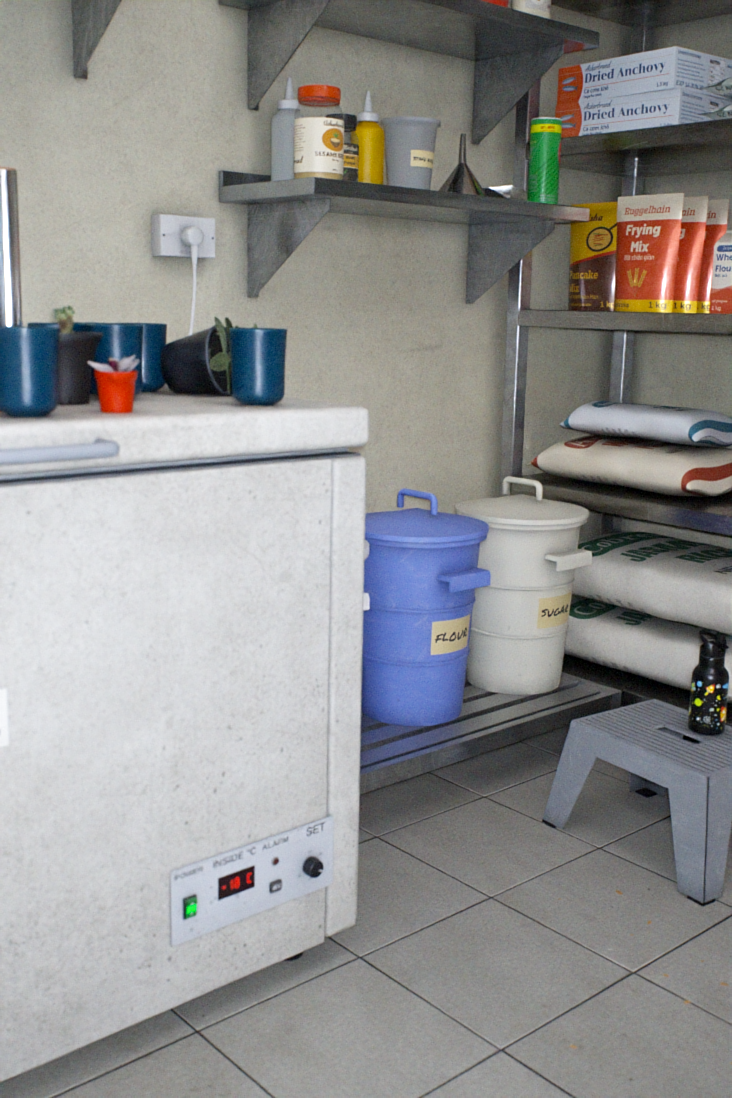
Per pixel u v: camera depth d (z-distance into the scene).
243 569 1.549
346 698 1.712
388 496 2.698
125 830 1.493
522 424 2.844
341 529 1.651
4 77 1.958
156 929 1.552
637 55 2.500
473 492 2.886
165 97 2.159
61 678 1.396
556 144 2.476
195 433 1.459
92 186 2.093
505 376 2.826
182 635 1.501
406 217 2.534
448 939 1.878
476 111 2.664
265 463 1.551
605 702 2.596
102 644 1.426
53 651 1.383
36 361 1.355
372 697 2.399
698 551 2.730
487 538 2.523
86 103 2.060
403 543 2.266
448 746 2.273
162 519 1.453
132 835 1.501
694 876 2.017
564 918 1.951
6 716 1.356
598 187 3.008
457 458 2.828
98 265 2.126
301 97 2.124
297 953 1.732
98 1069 1.541
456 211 2.348
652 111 2.499
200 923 1.596
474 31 2.362
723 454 2.652
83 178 2.079
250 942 1.666
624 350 3.063
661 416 2.622
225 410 1.530
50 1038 1.470
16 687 1.359
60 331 1.555
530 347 2.936
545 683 2.598
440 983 1.756
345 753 1.729
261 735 1.616
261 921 1.673
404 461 2.713
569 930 1.914
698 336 2.947
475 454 2.868
